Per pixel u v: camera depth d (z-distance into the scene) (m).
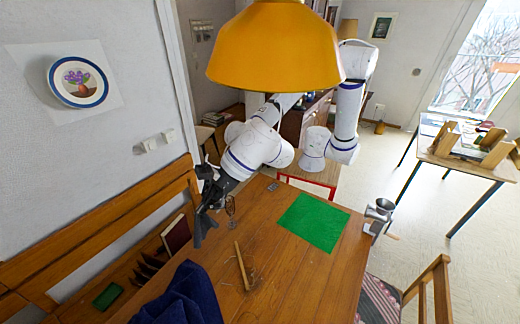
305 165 1.547
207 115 3.820
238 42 0.364
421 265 1.811
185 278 0.927
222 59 0.390
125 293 1.183
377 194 2.476
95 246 1.183
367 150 3.227
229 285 0.939
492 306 1.590
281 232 1.159
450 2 2.802
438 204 2.366
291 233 1.154
